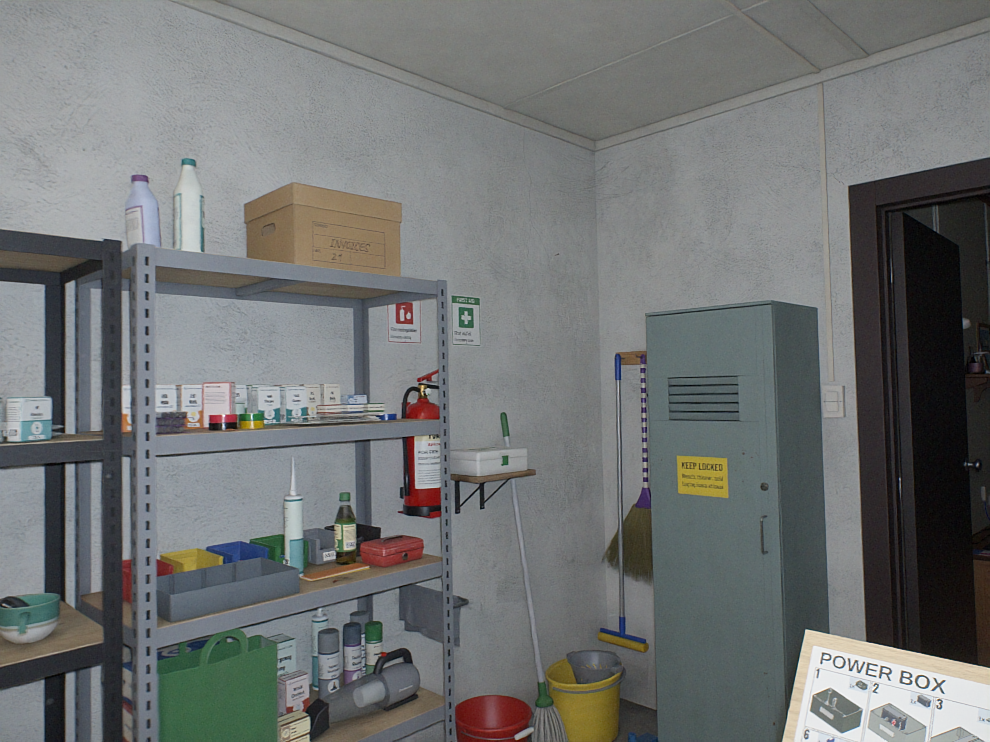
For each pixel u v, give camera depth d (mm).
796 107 2830
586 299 3419
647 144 3304
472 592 2834
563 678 3128
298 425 1984
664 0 2231
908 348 2694
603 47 2530
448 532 2173
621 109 3096
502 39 2457
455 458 2712
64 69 1896
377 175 2593
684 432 2707
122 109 1993
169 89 2086
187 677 1652
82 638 1525
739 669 2546
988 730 811
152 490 1582
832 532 2718
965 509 3292
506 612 2961
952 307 3264
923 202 2573
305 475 2342
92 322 1919
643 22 2363
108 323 1533
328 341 2423
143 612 1559
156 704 1570
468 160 2913
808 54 2617
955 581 3092
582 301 3397
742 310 2553
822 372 2750
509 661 2962
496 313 2991
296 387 2127
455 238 2846
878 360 2619
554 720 2773
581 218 3418
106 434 1521
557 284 3274
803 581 2571
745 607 2533
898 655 908
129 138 2003
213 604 1686
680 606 2711
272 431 1789
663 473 2768
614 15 2315
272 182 2302
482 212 2957
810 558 2621
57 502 1839
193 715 1663
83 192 1916
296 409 2124
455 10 2264
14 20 1821
